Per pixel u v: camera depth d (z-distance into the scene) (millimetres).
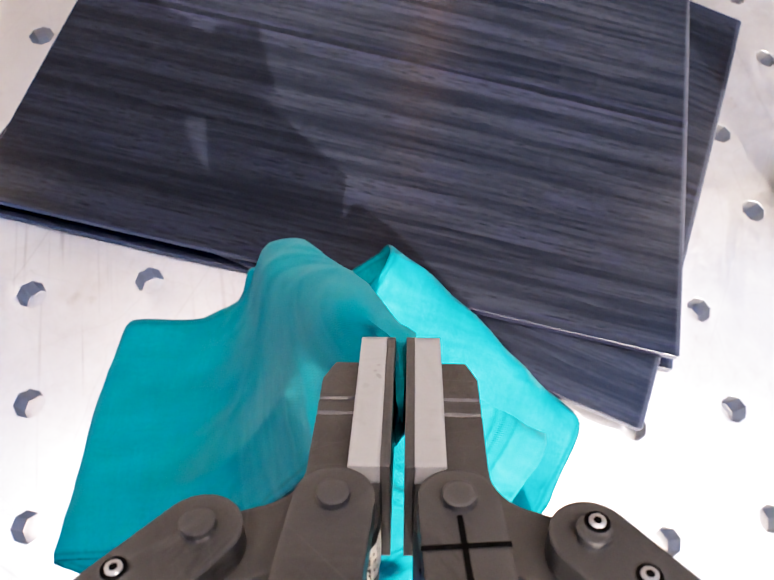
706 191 350
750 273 334
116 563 85
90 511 243
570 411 284
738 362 314
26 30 345
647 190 327
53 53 322
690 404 303
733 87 381
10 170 296
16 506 258
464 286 297
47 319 287
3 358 279
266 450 198
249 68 330
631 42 364
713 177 354
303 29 344
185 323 284
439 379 120
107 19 333
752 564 278
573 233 313
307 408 173
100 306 292
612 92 349
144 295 296
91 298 293
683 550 278
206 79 325
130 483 245
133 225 291
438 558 87
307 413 173
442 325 270
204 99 321
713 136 352
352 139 320
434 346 129
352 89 332
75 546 238
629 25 369
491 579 84
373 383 119
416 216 308
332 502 93
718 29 383
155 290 298
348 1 354
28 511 260
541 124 336
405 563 177
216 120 317
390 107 330
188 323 284
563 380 290
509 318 293
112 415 259
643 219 320
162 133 311
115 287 296
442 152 323
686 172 340
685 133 343
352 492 96
